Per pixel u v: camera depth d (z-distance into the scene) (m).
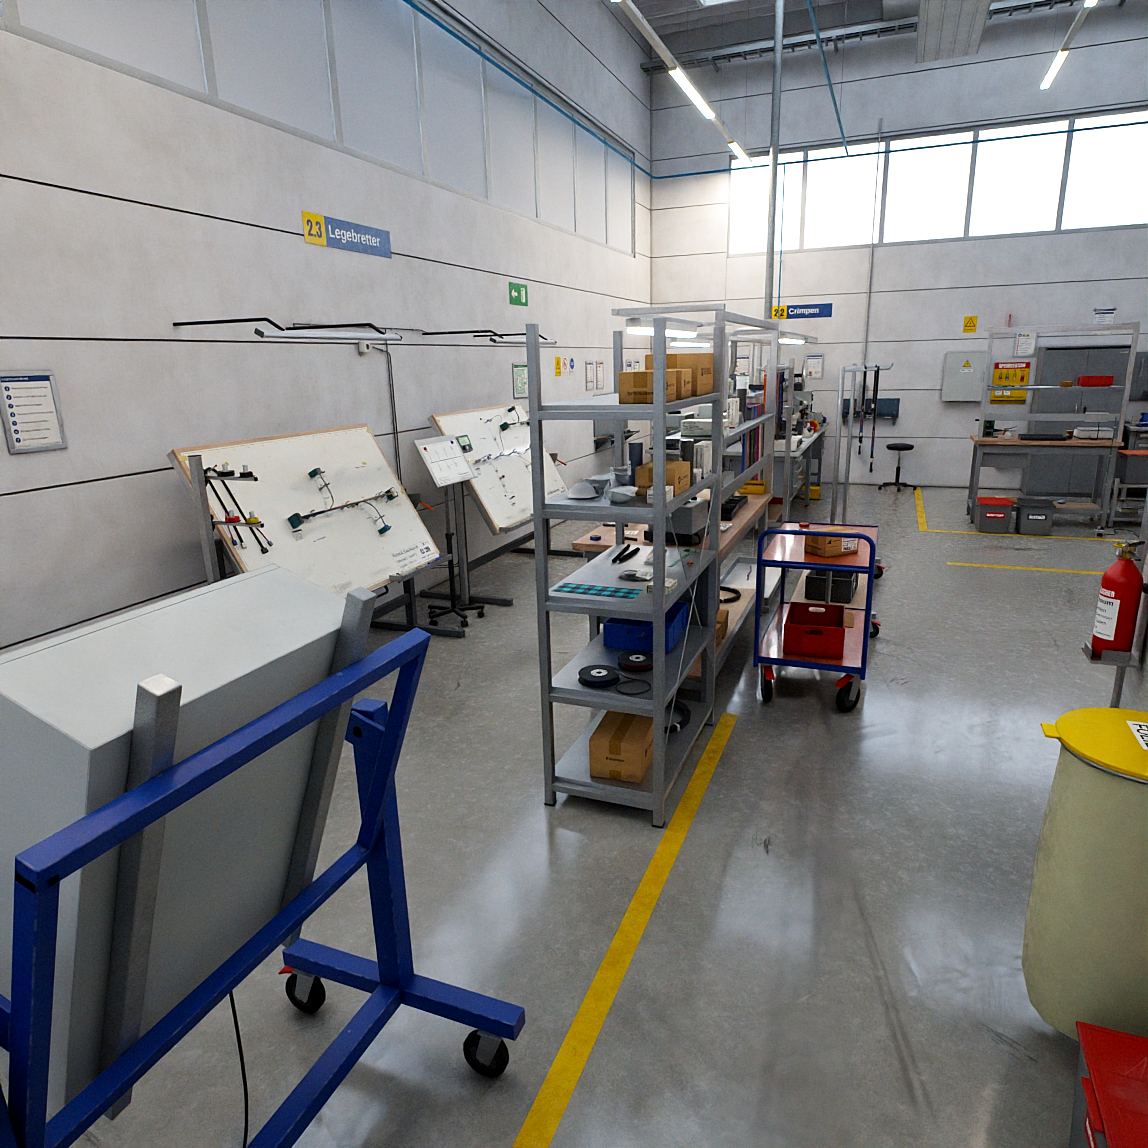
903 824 2.993
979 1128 1.816
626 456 10.759
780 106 10.000
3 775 1.096
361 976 2.036
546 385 8.112
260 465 4.062
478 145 6.579
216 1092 1.955
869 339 10.310
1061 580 6.094
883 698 4.090
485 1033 1.911
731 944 2.404
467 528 6.799
